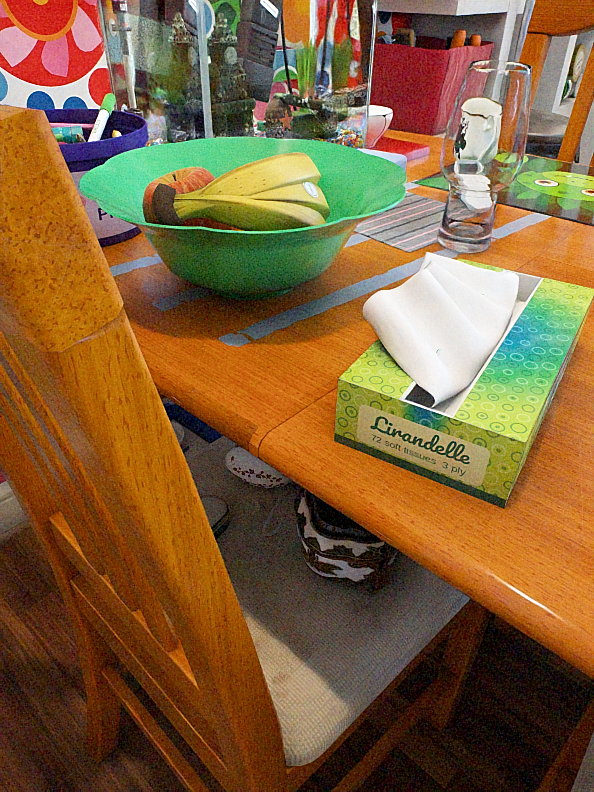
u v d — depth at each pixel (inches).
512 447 12.90
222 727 15.81
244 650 13.14
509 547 12.95
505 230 28.95
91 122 29.48
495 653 42.18
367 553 22.71
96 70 40.97
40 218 5.73
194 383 17.95
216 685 13.24
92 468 8.77
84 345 6.75
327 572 23.61
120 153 24.74
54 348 6.47
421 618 24.05
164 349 19.54
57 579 28.15
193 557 10.15
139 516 8.76
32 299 6.03
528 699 39.53
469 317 17.13
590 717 26.98
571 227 29.44
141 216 22.03
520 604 11.94
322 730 20.63
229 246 18.52
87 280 6.38
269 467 28.27
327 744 20.99
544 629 11.65
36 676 40.41
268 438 15.98
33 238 5.76
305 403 17.19
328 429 16.22
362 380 14.53
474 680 40.55
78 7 38.45
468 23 59.61
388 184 22.05
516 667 41.35
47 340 6.38
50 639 42.65
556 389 17.38
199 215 17.75
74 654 41.74
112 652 32.00
